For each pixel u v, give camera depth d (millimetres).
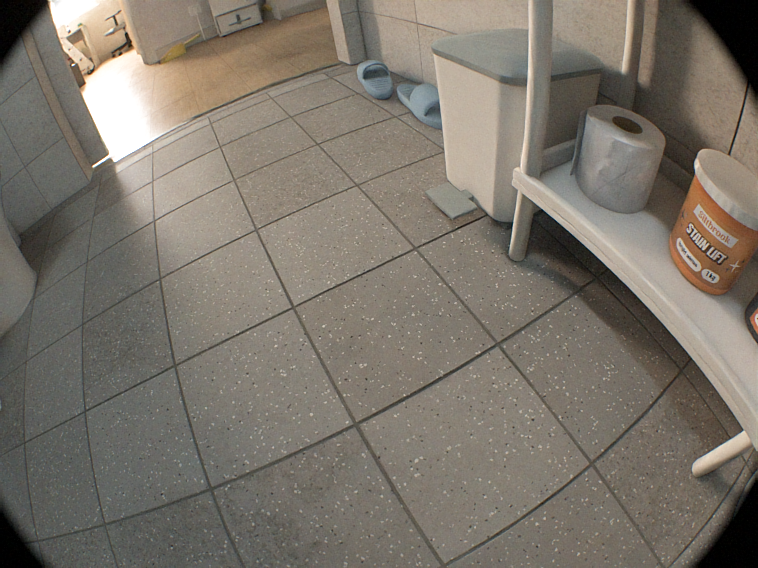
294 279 596
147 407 484
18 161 777
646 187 370
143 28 1883
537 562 303
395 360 489
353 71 1134
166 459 431
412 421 435
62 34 3047
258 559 344
